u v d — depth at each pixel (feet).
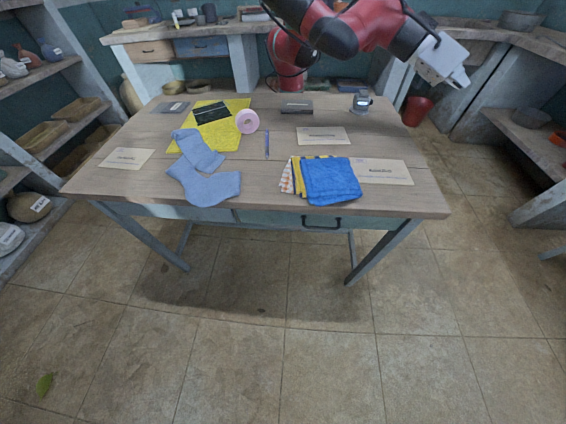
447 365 2.549
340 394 2.439
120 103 6.878
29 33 4.109
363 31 1.214
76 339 2.871
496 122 4.339
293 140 1.825
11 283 3.440
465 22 4.732
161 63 6.301
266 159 1.672
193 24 4.713
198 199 1.419
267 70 6.711
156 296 3.296
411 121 6.090
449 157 5.301
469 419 2.187
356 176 1.507
